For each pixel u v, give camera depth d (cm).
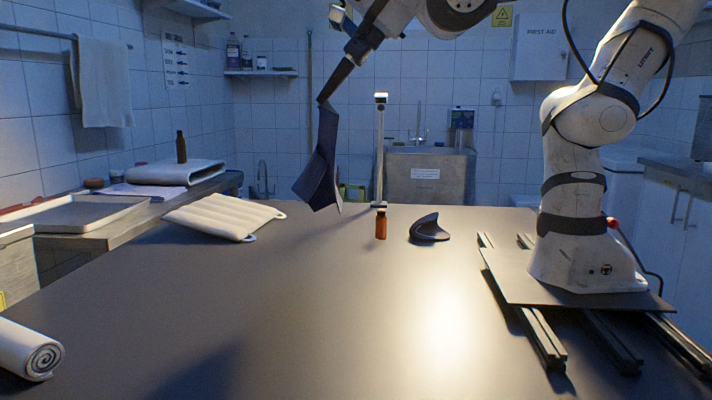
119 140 221.7
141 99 238.8
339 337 76.2
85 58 182.4
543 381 65.0
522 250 108.1
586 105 75.5
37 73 171.7
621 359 66.3
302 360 69.7
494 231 134.5
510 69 333.1
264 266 106.7
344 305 87.6
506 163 350.6
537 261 92.0
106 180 210.8
